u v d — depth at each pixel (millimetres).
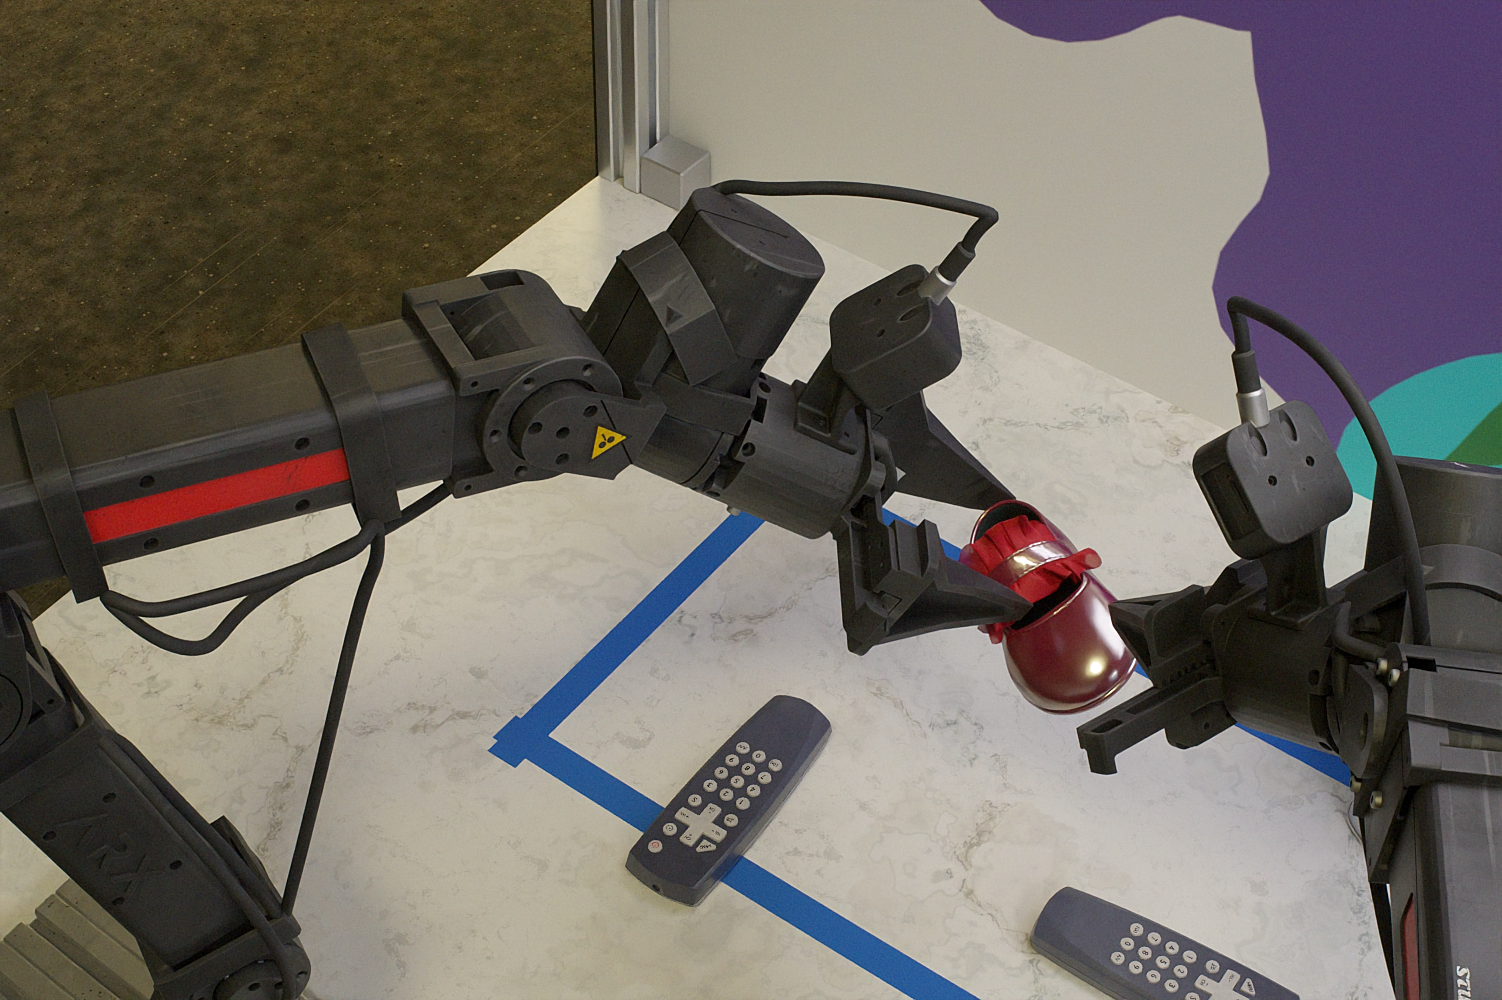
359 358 824
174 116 3270
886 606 903
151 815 888
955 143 1488
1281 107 1305
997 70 1427
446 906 1201
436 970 1171
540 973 1172
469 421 838
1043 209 1474
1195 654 840
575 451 856
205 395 797
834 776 1272
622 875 1219
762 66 1556
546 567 1385
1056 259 1493
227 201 3119
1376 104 1261
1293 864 1230
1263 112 1316
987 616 956
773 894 1212
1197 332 1452
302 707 1299
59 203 3115
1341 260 1344
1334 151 1300
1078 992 1169
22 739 820
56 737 828
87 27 3451
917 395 974
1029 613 1008
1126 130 1390
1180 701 831
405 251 3041
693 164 1628
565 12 3481
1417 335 1340
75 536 766
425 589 1369
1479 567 728
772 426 908
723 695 1314
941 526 1417
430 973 1170
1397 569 744
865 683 1322
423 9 3485
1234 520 804
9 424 770
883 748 1287
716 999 1163
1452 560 731
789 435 911
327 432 801
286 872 1214
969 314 1567
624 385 872
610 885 1214
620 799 1257
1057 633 960
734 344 873
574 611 1359
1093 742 818
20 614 837
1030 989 1170
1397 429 1393
